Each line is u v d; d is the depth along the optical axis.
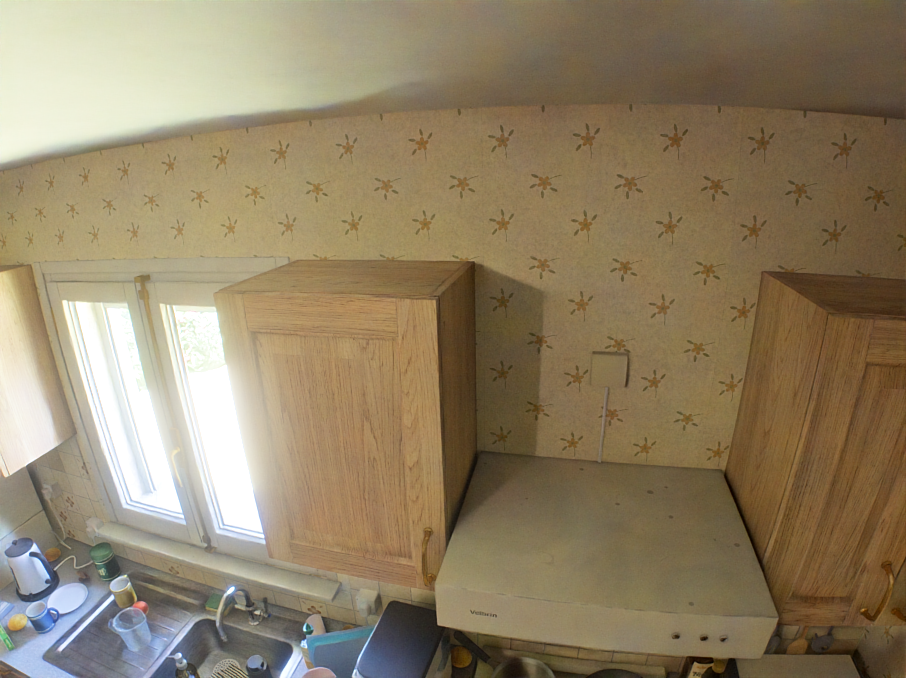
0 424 1.380
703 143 0.924
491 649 1.475
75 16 0.271
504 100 0.902
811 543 0.798
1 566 1.651
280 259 1.225
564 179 1.015
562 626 0.815
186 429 1.495
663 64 0.546
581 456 1.211
